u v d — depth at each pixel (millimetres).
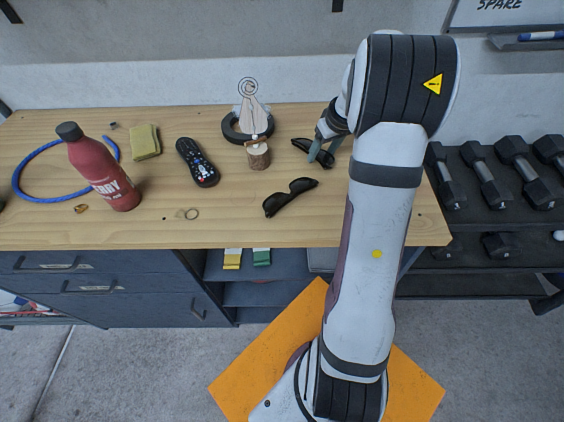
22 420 1117
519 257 1006
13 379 1206
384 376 278
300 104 844
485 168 815
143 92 834
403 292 1251
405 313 1319
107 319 1118
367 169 196
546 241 1042
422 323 1290
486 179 796
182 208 616
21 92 836
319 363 282
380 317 229
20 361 1248
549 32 636
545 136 859
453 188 757
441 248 948
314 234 564
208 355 1238
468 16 654
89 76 794
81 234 583
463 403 1104
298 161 694
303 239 558
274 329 611
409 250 692
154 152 708
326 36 706
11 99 855
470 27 672
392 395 532
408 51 170
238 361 576
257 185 650
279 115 813
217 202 623
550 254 1010
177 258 654
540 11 645
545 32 636
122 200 585
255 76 792
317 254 785
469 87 817
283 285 1054
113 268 702
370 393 267
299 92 832
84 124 818
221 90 828
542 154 851
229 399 537
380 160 192
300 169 677
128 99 853
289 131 767
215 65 767
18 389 1183
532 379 1145
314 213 596
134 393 1160
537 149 869
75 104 868
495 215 766
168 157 719
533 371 1161
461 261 1004
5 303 1132
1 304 1125
